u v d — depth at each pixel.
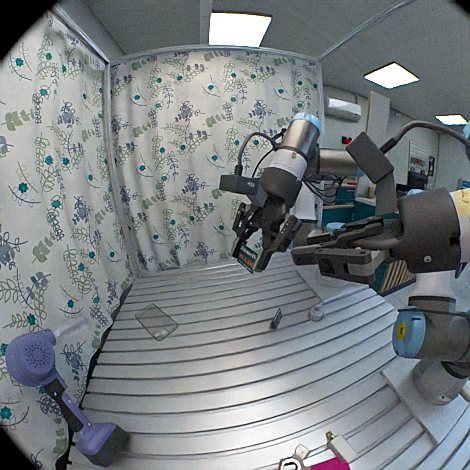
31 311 0.166
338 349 0.368
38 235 0.216
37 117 0.162
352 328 0.420
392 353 0.321
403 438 0.143
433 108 1.946
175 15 0.701
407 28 0.578
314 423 0.219
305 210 0.561
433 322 0.174
